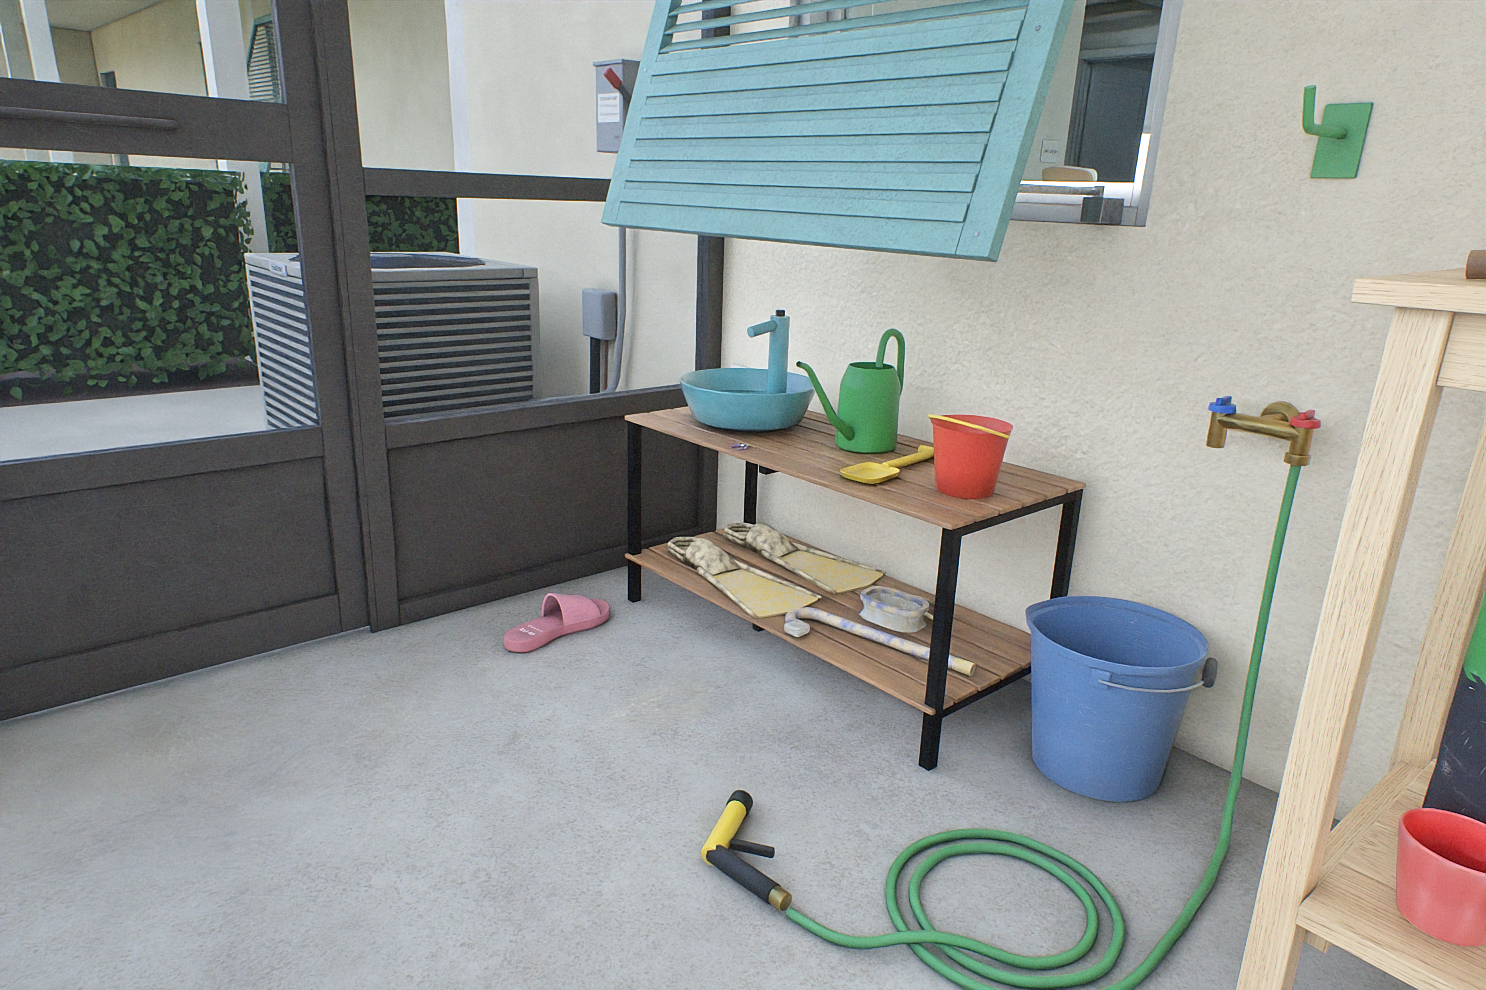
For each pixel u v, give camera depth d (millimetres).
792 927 1303
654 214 1881
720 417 2003
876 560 2249
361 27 7011
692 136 1820
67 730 1700
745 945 1269
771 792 1589
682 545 2305
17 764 1602
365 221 1867
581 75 2792
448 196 1960
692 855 1434
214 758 1632
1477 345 857
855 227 1508
